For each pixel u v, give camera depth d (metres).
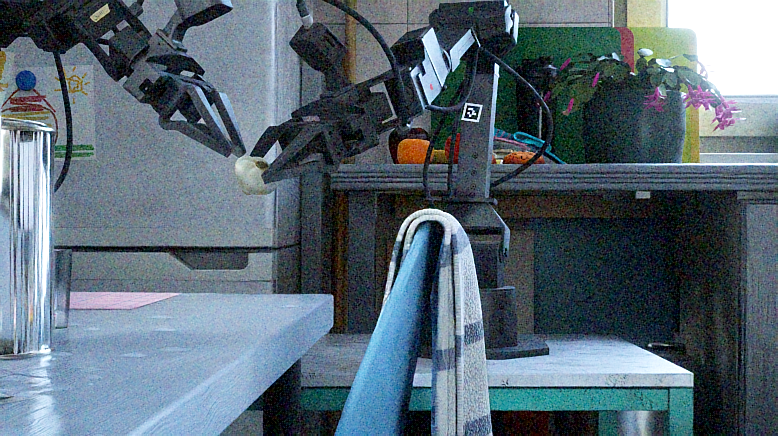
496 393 1.451
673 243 2.644
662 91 2.232
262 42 2.034
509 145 2.386
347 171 2.046
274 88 2.050
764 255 2.031
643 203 2.618
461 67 2.628
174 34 1.352
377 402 0.977
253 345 0.875
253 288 2.035
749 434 2.033
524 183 2.034
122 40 1.366
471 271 1.120
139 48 1.366
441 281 1.027
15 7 1.524
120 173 2.044
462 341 1.050
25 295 0.795
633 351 1.680
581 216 2.624
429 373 1.449
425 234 1.029
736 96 2.719
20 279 0.792
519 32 2.632
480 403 1.120
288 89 2.226
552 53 2.623
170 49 1.351
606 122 2.310
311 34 1.352
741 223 2.036
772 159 2.611
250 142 2.035
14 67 2.052
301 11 1.361
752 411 2.033
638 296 2.648
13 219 0.788
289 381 1.361
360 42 2.665
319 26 1.356
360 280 2.144
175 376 0.709
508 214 2.631
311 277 2.392
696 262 2.389
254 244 2.034
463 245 1.092
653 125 2.288
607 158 2.316
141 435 0.542
